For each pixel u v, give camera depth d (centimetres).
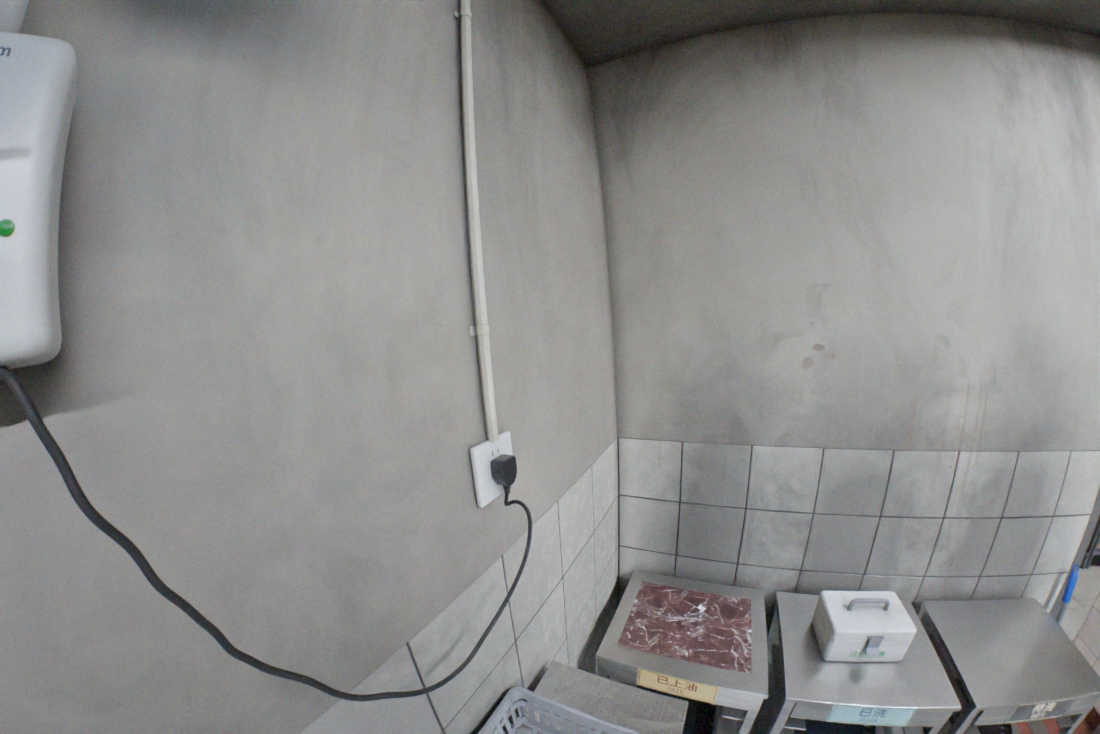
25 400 6.6
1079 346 33.4
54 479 9.4
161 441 15.4
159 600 13.8
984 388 50.8
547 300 62.4
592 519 86.2
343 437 28.1
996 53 28.0
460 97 38.7
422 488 36.5
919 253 55.1
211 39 13.3
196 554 16.6
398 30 28.0
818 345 72.4
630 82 80.0
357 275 28.8
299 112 21.3
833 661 56.0
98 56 7.5
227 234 18.4
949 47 35.1
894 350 62.6
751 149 70.1
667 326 91.0
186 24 11.4
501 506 50.1
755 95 65.6
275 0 16.1
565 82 69.9
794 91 60.5
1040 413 42.0
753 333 80.1
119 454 13.0
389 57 27.9
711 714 80.0
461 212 41.0
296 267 23.6
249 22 15.2
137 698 10.6
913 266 56.5
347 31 22.9
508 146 49.6
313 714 21.9
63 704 6.5
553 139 64.1
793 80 59.7
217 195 17.2
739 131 70.3
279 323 22.7
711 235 80.4
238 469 20.0
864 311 65.0
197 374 17.5
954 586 57.3
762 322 78.5
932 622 53.7
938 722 33.4
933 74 40.4
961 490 56.2
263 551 21.0
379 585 30.6
